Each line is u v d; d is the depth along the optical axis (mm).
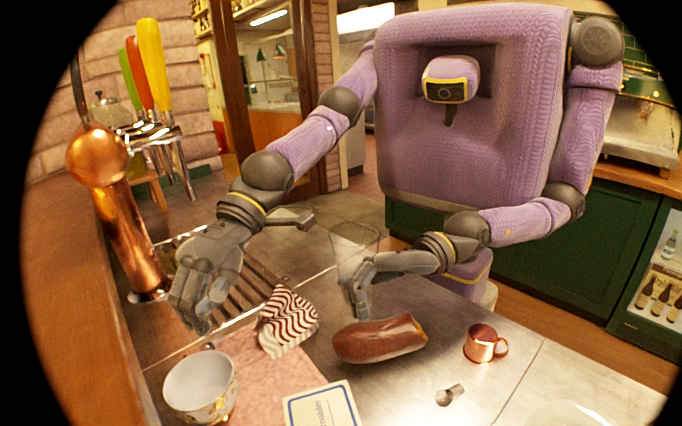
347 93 583
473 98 596
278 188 402
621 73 465
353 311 407
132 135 406
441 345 476
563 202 552
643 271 1300
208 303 294
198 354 381
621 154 1231
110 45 941
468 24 500
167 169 573
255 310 566
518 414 366
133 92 578
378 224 2859
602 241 1409
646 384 1233
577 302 1608
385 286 613
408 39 580
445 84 536
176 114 1219
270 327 499
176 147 453
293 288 623
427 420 371
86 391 209
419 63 629
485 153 588
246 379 429
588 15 1424
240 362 456
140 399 211
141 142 412
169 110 428
